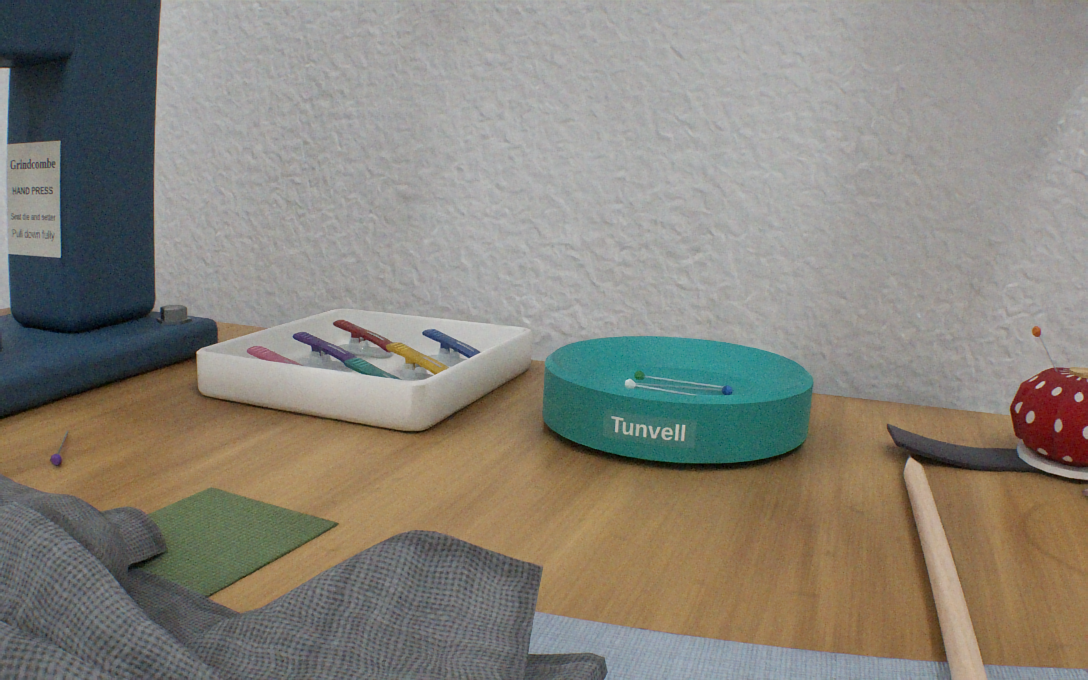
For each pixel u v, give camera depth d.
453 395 0.331
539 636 0.181
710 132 0.407
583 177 0.433
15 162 0.362
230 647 0.137
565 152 0.433
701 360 0.359
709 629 0.185
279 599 0.150
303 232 0.494
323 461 0.281
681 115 0.410
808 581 0.207
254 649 0.137
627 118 0.420
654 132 0.416
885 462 0.293
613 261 0.435
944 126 0.367
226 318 0.524
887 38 0.369
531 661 0.161
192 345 0.400
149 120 0.392
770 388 0.328
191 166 0.515
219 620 0.177
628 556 0.222
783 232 0.403
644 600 0.199
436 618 0.153
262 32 0.482
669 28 0.404
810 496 0.263
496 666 0.144
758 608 0.194
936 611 0.189
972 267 0.374
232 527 0.226
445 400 0.325
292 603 0.147
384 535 0.229
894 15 0.366
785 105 0.392
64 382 0.327
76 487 0.244
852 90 0.380
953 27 0.357
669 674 0.167
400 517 0.241
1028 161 0.355
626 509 0.252
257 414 0.326
